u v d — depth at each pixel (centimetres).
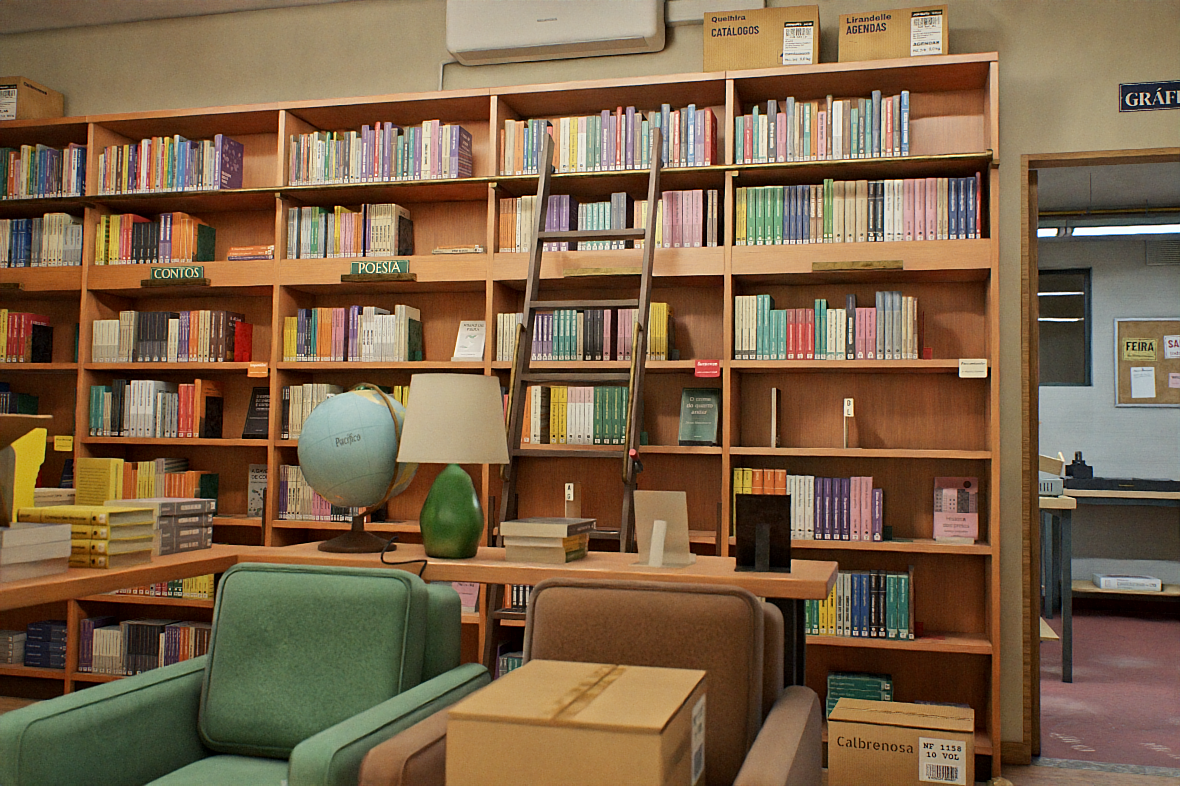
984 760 369.9
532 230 421.8
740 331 399.2
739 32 402.3
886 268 381.9
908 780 339.9
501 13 436.9
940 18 384.4
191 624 456.5
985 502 396.8
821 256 390.0
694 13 431.5
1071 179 720.0
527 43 434.3
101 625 465.1
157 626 452.9
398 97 433.8
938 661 399.7
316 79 478.6
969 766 334.6
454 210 457.5
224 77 490.3
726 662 206.2
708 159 405.8
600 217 414.5
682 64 437.7
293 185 445.2
